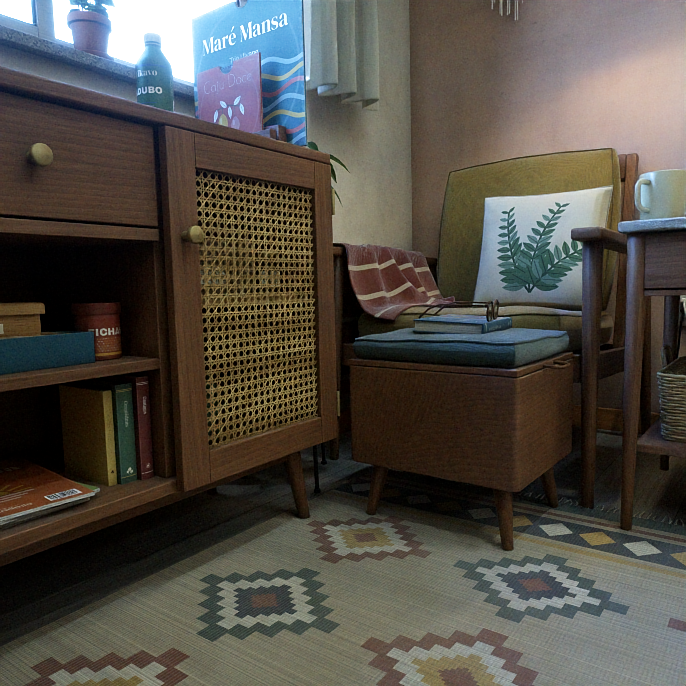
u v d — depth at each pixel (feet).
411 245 7.477
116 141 2.661
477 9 6.719
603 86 6.028
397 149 7.123
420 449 3.688
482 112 6.797
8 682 2.405
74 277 3.353
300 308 3.663
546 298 5.271
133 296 3.042
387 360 3.834
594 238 3.879
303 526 3.903
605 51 5.987
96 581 3.258
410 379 3.684
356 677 2.385
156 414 3.020
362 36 5.746
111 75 4.067
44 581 3.272
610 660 2.453
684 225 3.352
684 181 3.559
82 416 3.007
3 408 3.544
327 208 3.791
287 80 3.767
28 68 3.662
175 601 3.001
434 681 2.350
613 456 5.337
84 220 2.556
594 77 6.070
